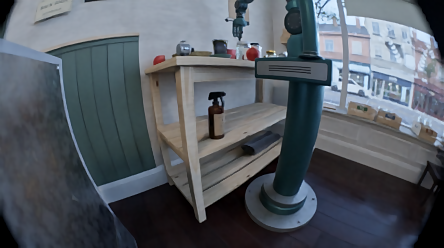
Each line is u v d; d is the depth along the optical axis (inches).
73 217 5.69
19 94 2.43
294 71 14.97
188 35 32.31
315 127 19.71
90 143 22.92
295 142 21.58
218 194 28.00
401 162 18.54
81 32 16.05
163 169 36.46
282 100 62.18
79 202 7.86
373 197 19.23
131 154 30.03
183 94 16.96
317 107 18.57
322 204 25.15
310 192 28.23
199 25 33.26
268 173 40.70
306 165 22.31
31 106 3.85
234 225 24.67
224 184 30.97
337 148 43.76
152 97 29.02
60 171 6.60
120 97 25.83
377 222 11.91
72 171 8.84
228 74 21.47
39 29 7.92
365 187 24.04
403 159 17.87
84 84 19.80
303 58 13.63
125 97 26.57
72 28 14.20
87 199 9.82
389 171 23.12
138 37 24.42
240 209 28.84
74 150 10.66
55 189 4.99
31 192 2.28
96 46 19.28
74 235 4.46
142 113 29.99
